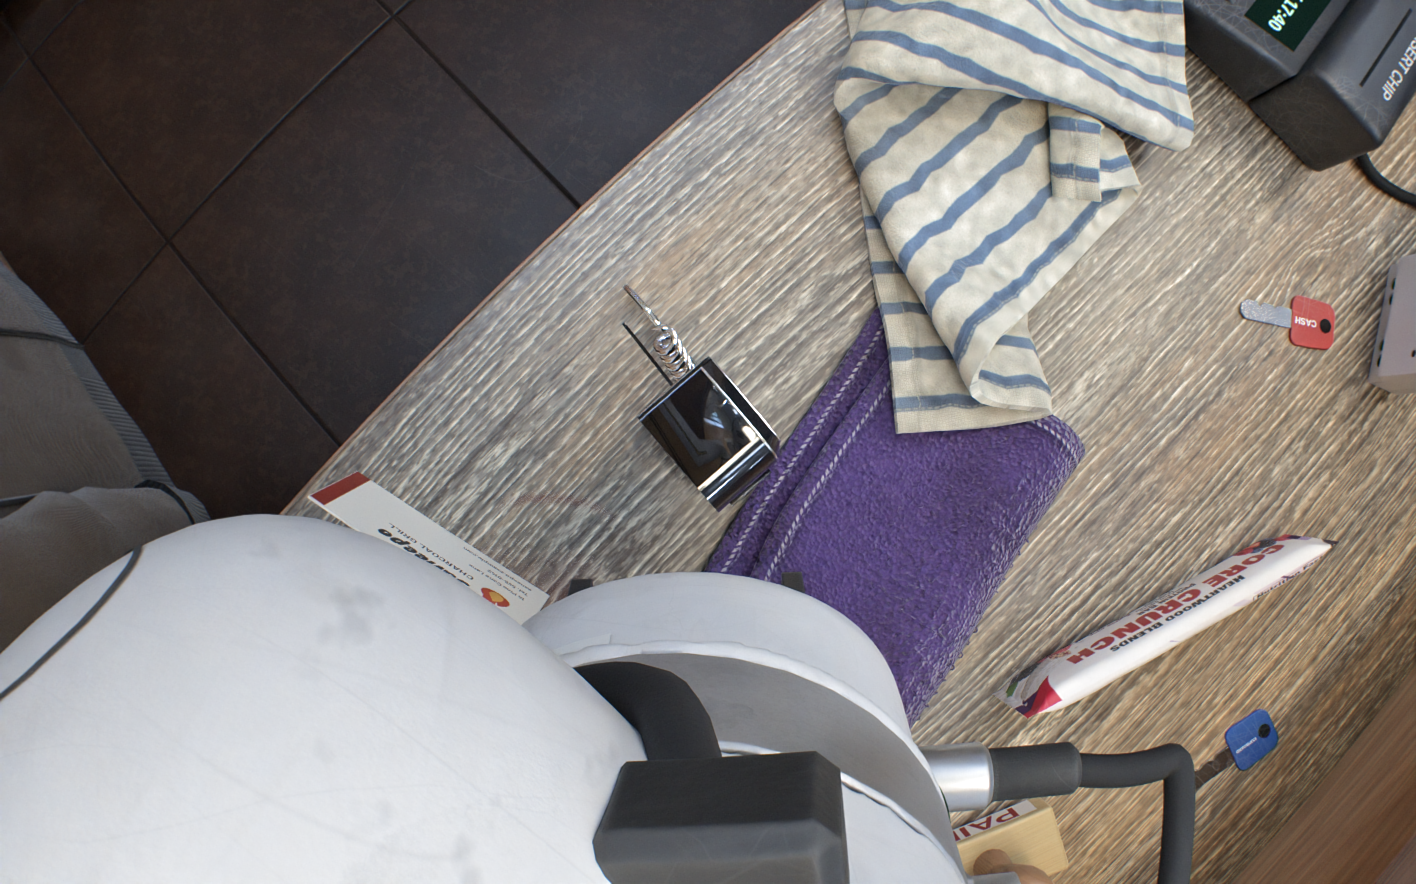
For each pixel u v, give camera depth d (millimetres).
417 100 1242
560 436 419
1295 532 462
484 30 1251
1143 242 449
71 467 666
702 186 423
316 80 1222
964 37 389
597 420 420
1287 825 463
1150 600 453
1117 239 447
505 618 80
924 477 428
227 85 1205
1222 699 459
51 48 1160
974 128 423
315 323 1233
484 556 412
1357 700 470
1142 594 453
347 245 1236
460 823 57
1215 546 457
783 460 425
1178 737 457
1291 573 417
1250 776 463
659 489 424
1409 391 451
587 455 420
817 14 428
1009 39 388
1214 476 456
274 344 1227
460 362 412
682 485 425
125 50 1179
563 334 418
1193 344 453
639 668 94
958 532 425
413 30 1238
